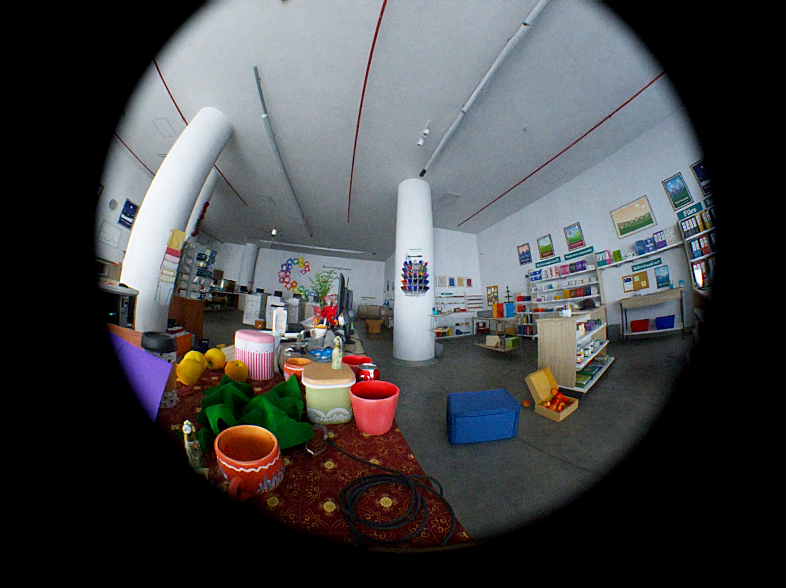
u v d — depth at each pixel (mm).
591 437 527
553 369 1518
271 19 990
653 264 1739
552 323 1718
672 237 1297
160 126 1566
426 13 1221
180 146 1505
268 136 2684
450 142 3284
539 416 1068
